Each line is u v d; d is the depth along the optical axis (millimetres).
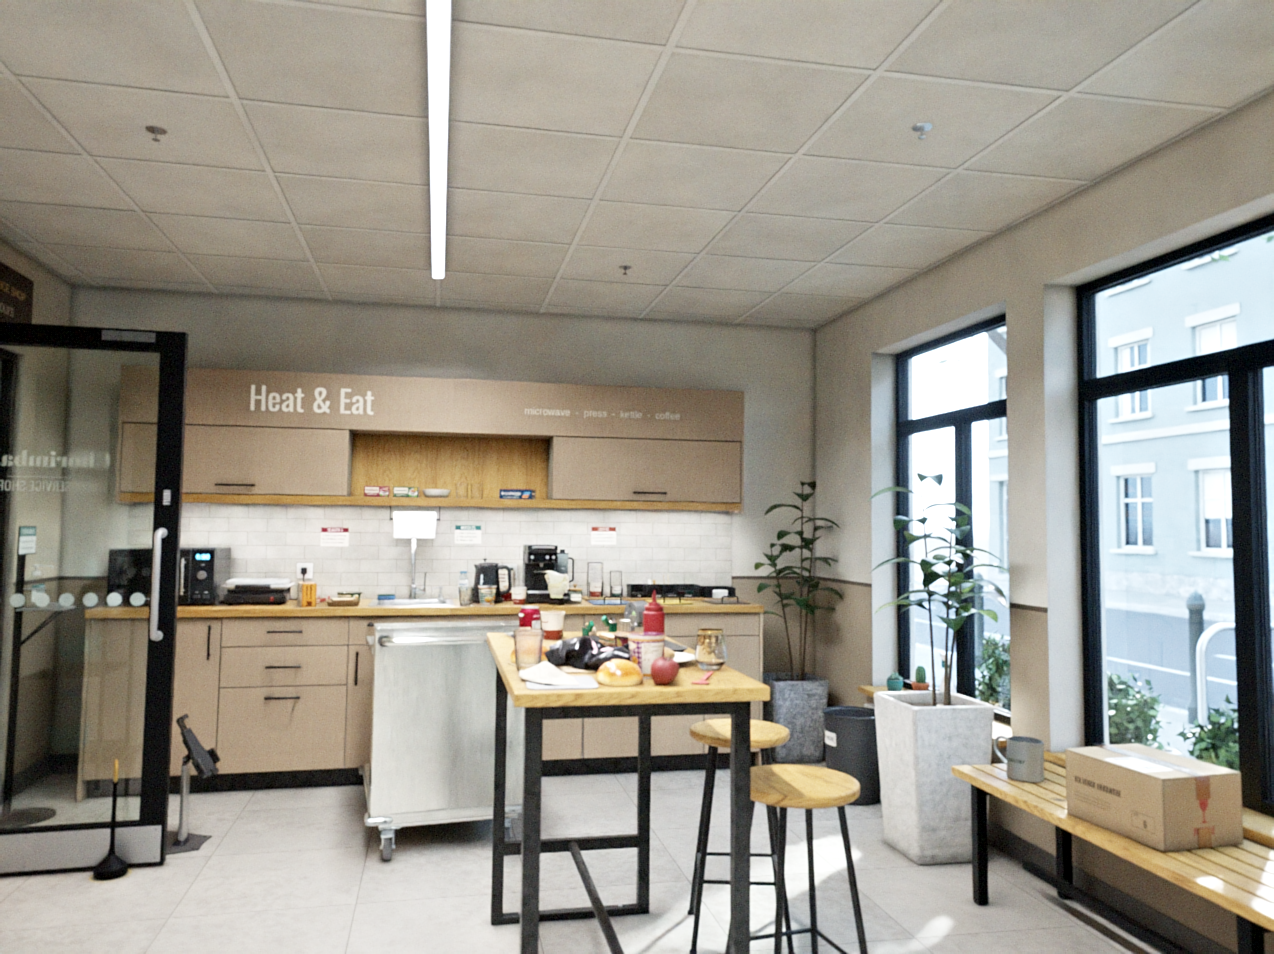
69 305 5098
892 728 3918
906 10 2332
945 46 2502
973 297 4221
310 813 4325
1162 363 3311
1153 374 3351
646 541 5683
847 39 2469
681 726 5085
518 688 2158
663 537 5706
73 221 4054
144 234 4218
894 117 2929
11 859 3543
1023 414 3840
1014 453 3893
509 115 2943
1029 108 2863
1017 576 3855
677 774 5062
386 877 3551
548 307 5503
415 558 5285
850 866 2417
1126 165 3293
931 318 4575
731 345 5878
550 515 5574
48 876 3554
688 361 5815
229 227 4097
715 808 4459
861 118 2938
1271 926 2188
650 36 2463
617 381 5716
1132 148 3157
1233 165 2864
